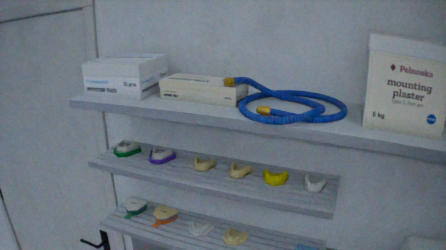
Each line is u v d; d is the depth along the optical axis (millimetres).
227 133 1089
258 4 889
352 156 937
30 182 1707
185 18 997
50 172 1583
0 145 1723
